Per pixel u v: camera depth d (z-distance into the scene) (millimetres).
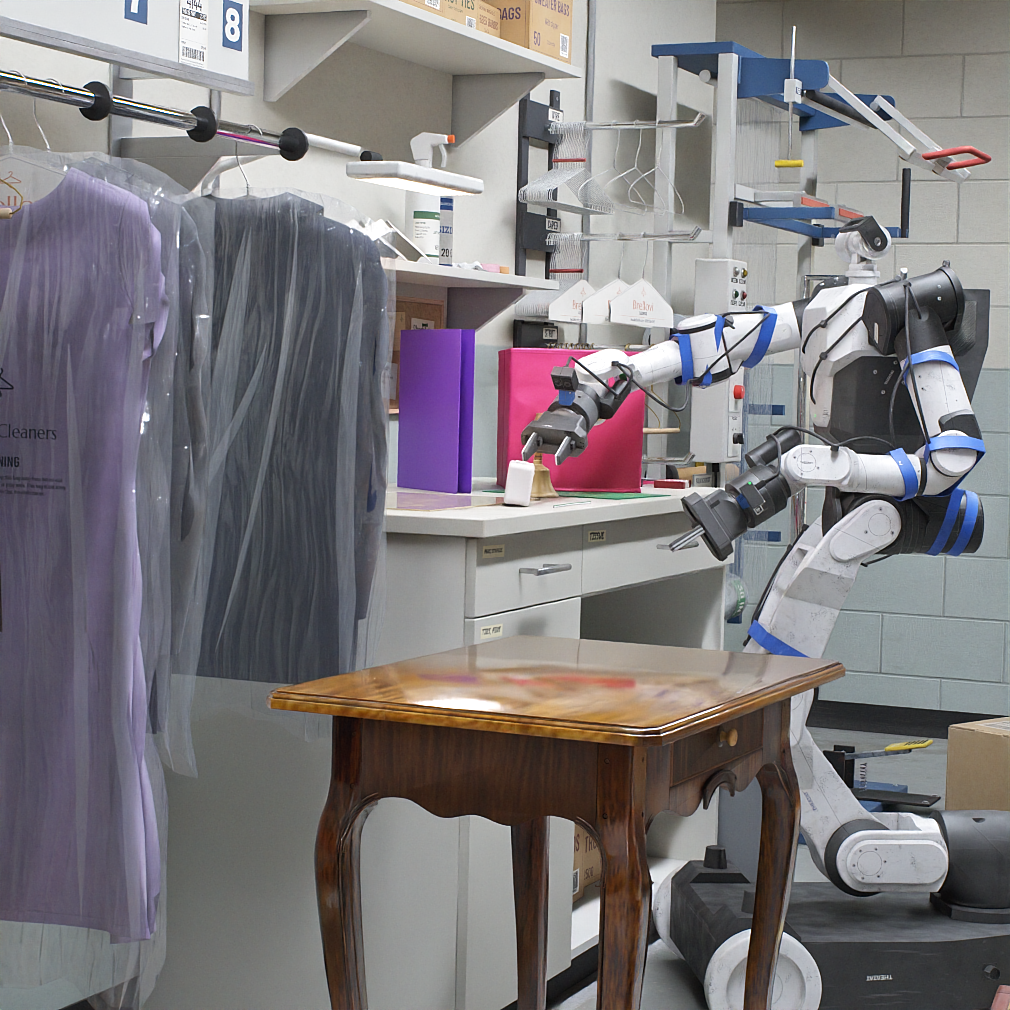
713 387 5315
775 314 4160
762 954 2992
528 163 5112
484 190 4895
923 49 7045
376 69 4396
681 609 4681
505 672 2818
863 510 3905
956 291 3721
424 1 4031
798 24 7211
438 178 3749
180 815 3686
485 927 3539
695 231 4987
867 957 3812
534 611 3664
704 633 4662
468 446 4161
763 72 5429
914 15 7052
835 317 3860
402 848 3514
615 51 5584
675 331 5557
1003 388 6986
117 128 3567
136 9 3184
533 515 3590
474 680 2736
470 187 3869
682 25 6033
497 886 3576
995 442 7004
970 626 7063
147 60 3194
